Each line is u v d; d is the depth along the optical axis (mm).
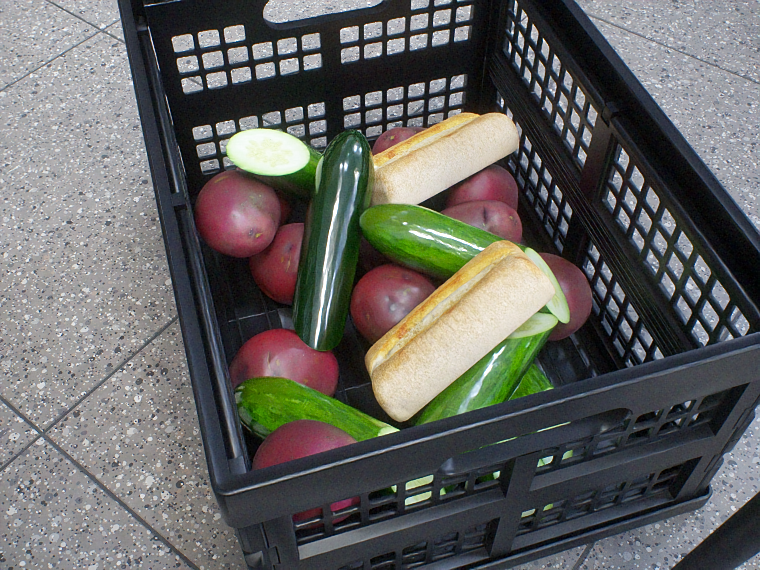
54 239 821
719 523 637
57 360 732
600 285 783
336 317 675
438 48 804
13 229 830
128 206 849
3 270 797
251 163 694
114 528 636
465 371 593
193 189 847
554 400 435
